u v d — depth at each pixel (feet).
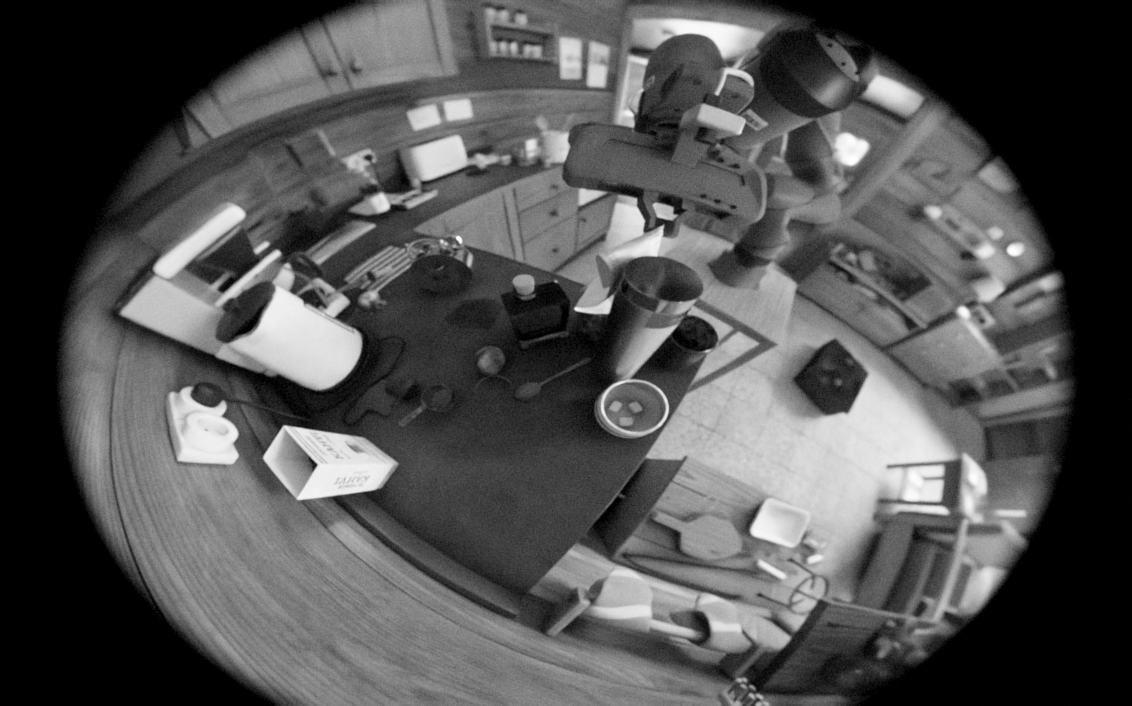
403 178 2.628
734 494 2.176
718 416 4.235
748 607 1.456
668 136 0.535
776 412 4.267
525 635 0.573
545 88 2.624
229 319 0.589
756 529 1.976
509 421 1.202
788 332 5.179
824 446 3.915
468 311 1.489
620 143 0.505
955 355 3.125
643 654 0.595
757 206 0.574
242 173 0.994
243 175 1.018
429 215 2.080
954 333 2.871
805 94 0.229
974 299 2.368
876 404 4.333
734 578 1.729
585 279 5.606
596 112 3.991
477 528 0.965
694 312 5.278
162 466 0.257
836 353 4.246
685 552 1.825
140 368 0.341
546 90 2.680
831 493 3.448
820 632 0.431
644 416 1.197
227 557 0.239
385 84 0.926
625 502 2.962
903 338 4.323
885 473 3.506
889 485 3.359
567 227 4.223
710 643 0.548
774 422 4.175
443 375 1.299
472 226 2.577
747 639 0.584
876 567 2.120
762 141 0.527
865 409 4.275
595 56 2.250
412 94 1.547
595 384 1.296
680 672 0.474
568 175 0.564
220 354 0.809
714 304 1.999
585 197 3.902
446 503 1.011
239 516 0.377
